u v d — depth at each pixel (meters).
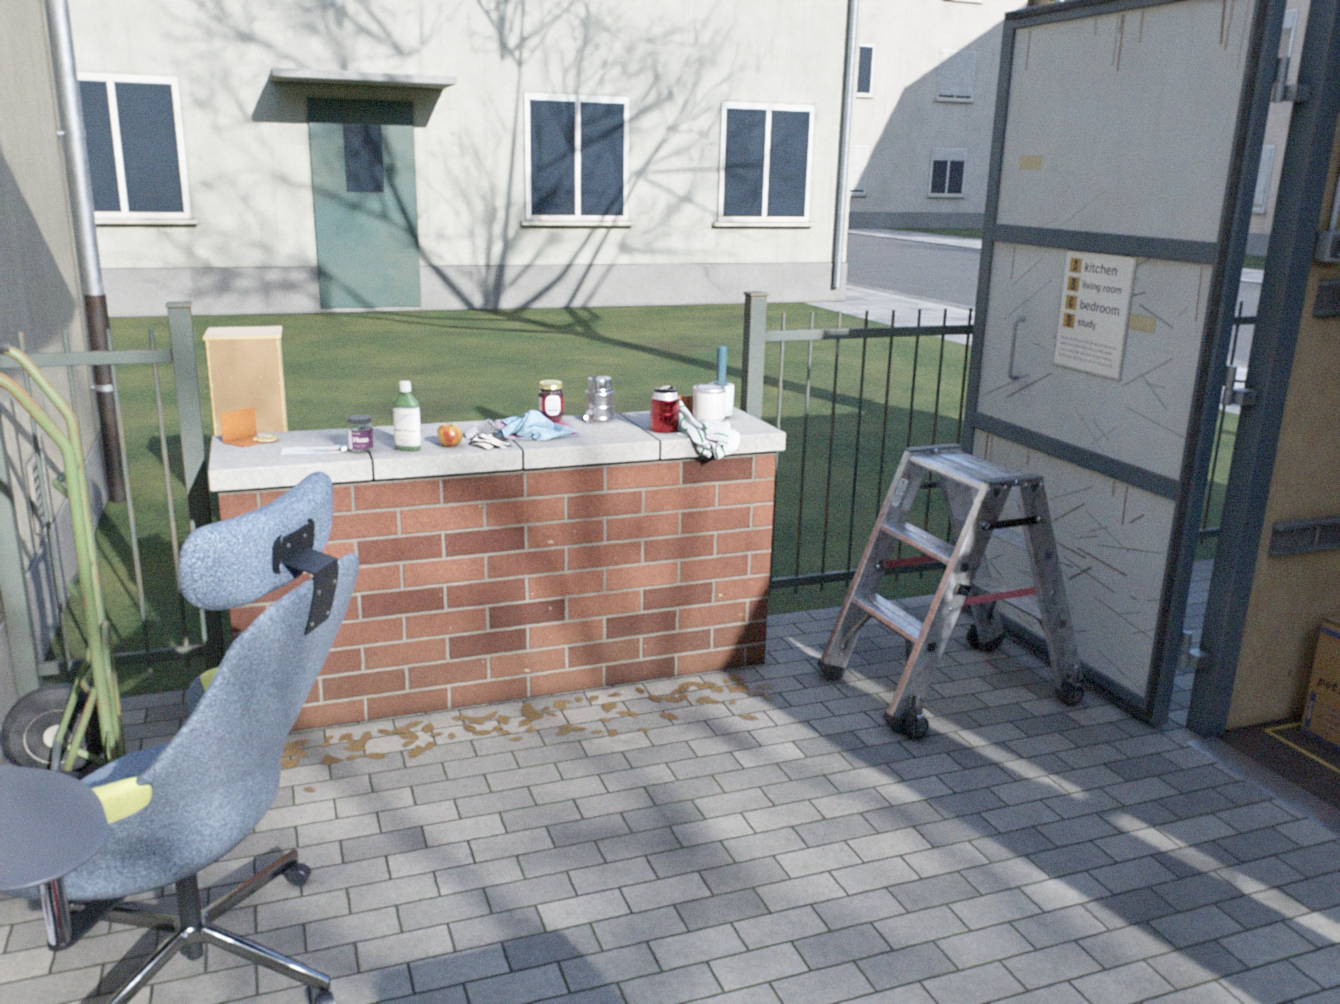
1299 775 3.158
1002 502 3.249
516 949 2.387
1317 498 3.265
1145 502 3.366
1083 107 3.481
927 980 2.323
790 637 4.016
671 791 3.006
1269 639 3.361
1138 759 3.227
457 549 3.298
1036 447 3.803
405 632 3.313
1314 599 3.382
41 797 1.800
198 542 1.771
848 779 3.085
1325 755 3.271
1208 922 2.525
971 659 3.868
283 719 2.082
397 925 2.454
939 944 2.433
